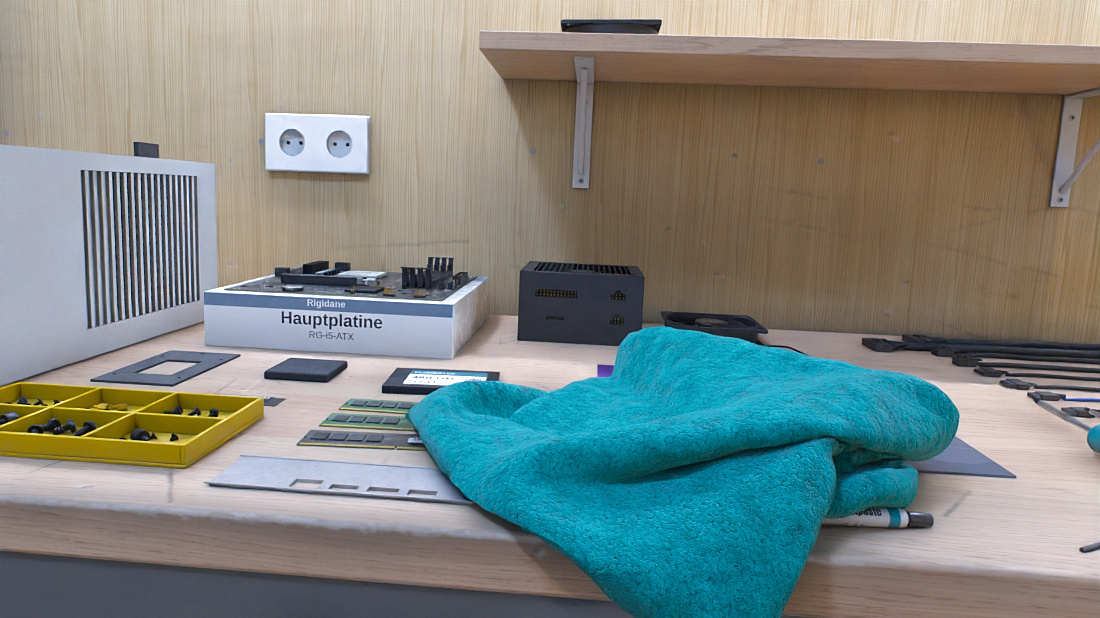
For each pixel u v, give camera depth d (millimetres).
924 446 436
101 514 409
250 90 1093
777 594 356
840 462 432
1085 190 1016
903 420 433
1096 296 1035
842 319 1068
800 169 1044
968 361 856
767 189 1051
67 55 1108
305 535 400
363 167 1084
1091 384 793
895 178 1035
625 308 891
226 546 405
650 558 359
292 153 1099
